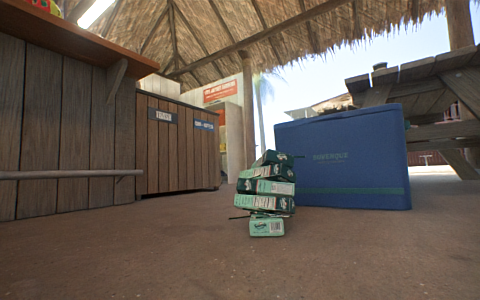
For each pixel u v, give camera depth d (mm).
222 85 4381
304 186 1021
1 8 881
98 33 3913
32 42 1093
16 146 1000
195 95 4835
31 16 924
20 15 918
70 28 1018
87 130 1243
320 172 981
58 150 1124
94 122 1279
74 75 1216
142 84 4388
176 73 5094
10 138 988
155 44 4598
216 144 2330
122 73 1284
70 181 1153
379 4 3275
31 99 1058
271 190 640
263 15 3827
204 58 4573
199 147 2111
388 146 839
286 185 641
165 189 1740
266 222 566
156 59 4894
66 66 1189
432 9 3126
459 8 2365
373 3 3266
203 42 4600
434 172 4131
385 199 838
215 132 2335
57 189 1111
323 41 3922
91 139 1257
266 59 4522
